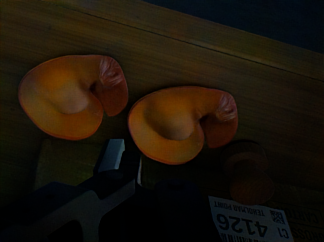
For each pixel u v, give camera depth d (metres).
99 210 0.132
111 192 0.137
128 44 0.315
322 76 0.324
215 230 0.113
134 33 0.309
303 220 0.367
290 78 0.326
